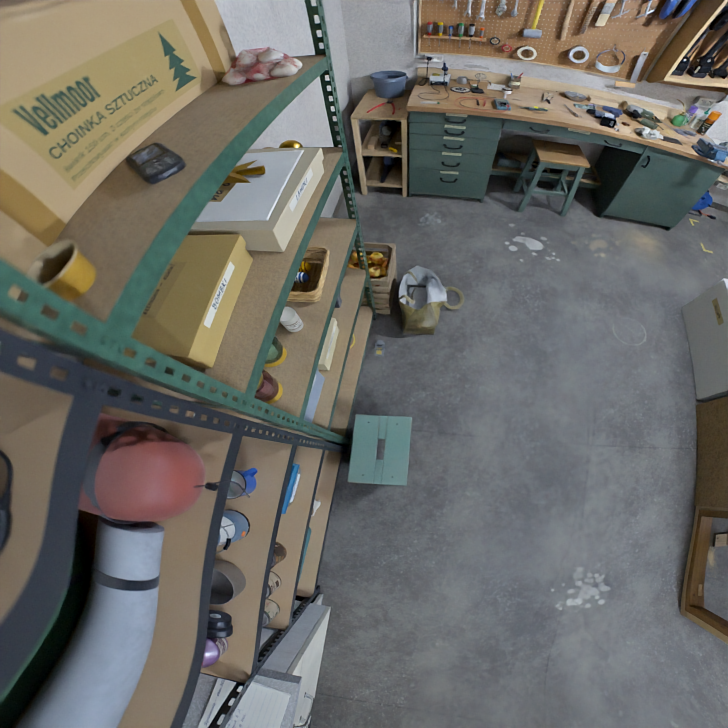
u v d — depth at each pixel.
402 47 1.674
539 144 2.031
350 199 1.163
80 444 0.274
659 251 2.309
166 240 0.361
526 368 1.962
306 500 1.207
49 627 0.376
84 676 0.331
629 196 2.134
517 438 1.801
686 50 1.260
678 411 1.813
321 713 1.175
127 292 0.321
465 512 1.652
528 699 1.176
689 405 1.823
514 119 1.693
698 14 1.226
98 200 0.387
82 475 0.273
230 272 0.658
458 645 1.331
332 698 1.202
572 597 1.416
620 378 1.915
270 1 0.870
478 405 1.883
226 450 0.583
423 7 1.356
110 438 0.429
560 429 1.810
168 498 0.430
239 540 0.821
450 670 1.260
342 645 1.347
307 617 1.176
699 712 1.148
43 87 0.273
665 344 1.994
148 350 0.365
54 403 0.266
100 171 0.394
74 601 0.411
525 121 1.715
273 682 0.677
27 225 0.307
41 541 0.210
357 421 1.602
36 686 0.382
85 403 0.282
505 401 1.887
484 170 2.173
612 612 1.346
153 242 0.341
